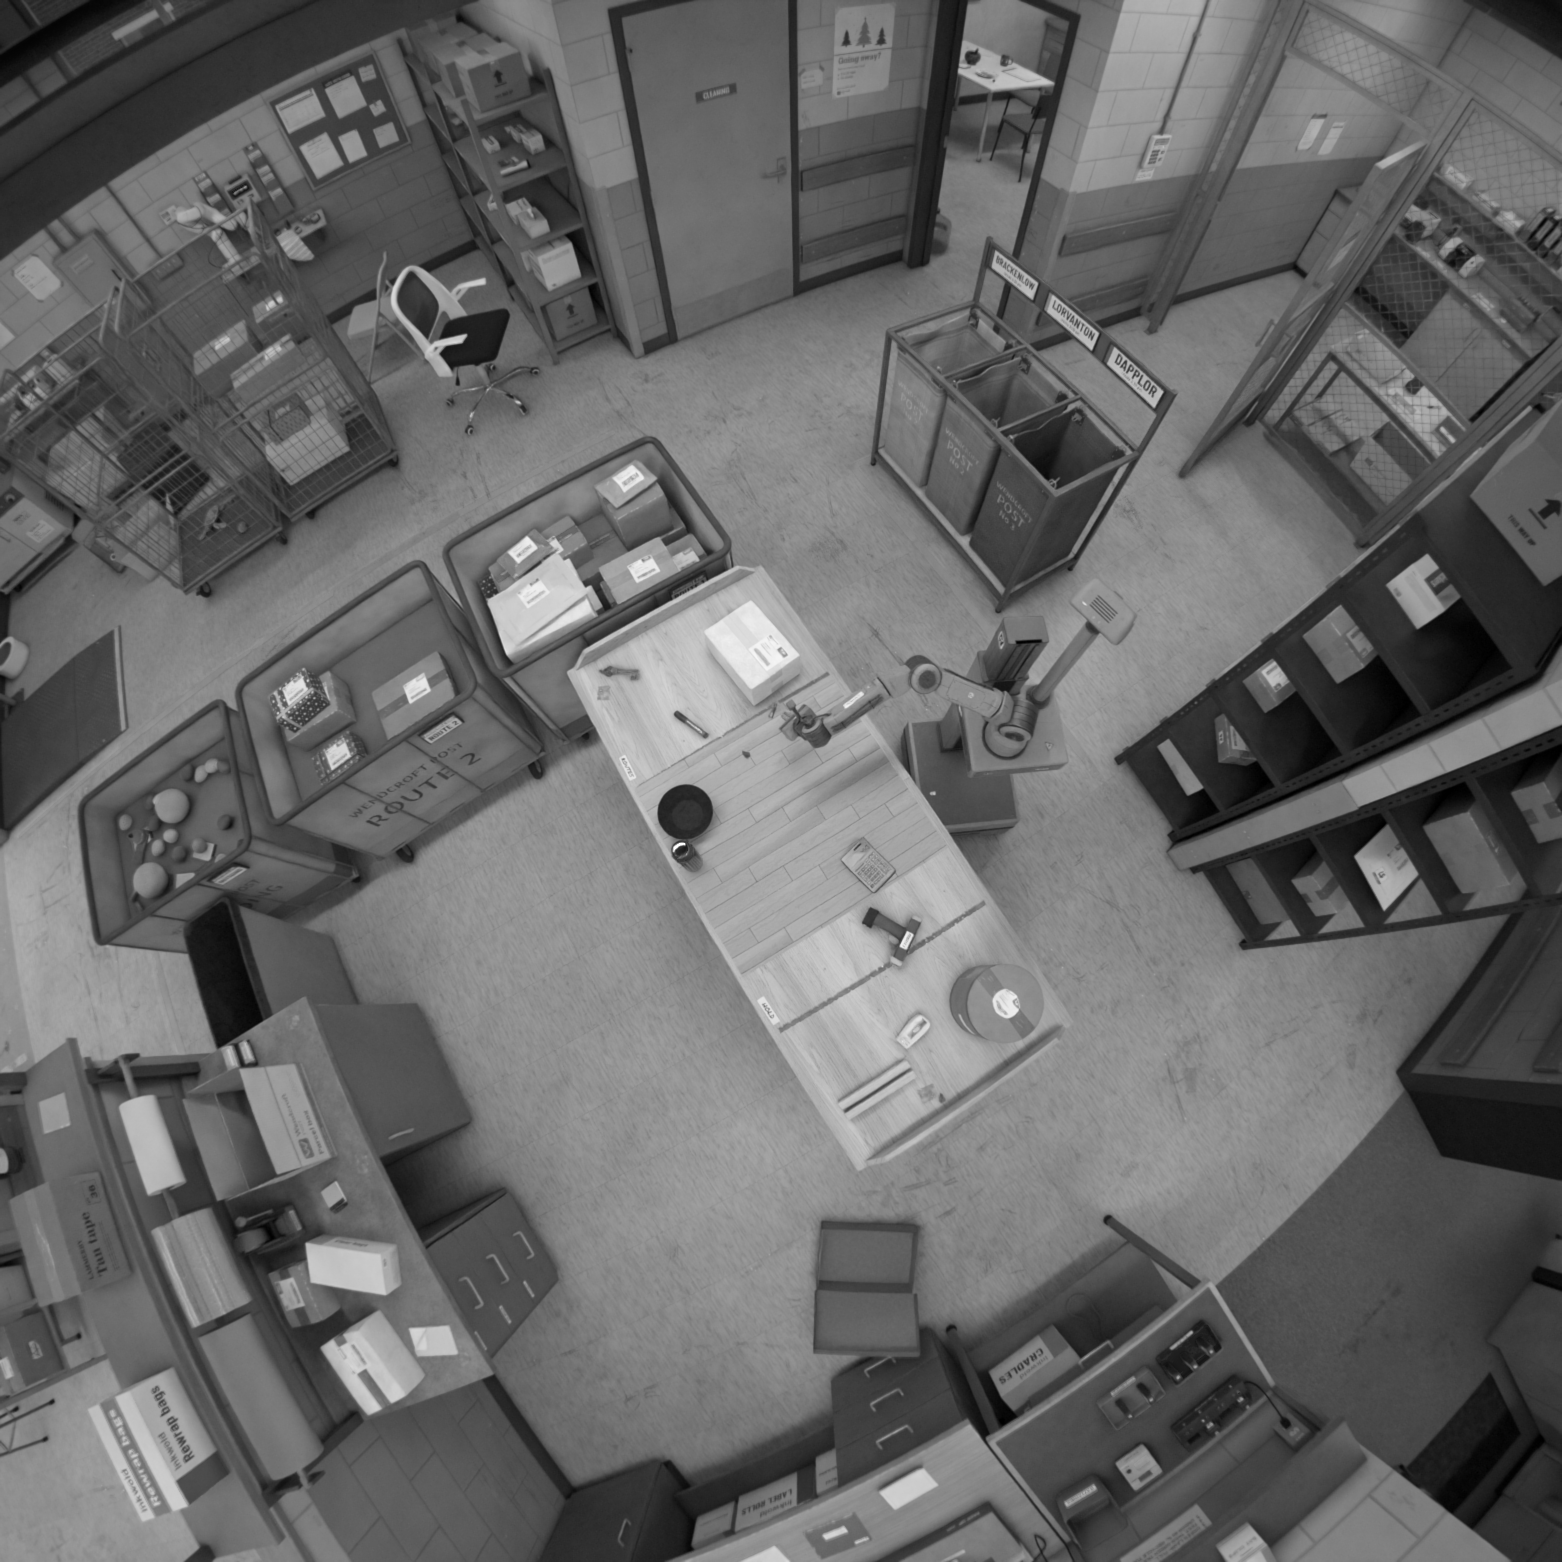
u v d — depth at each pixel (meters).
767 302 4.135
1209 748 2.603
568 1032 2.752
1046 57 5.073
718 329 4.092
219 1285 1.233
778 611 2.409
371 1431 1.500
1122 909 2.888
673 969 2.841
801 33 2.530
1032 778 3.092
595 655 2.335
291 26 0.484
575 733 2.961
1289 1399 1.397
